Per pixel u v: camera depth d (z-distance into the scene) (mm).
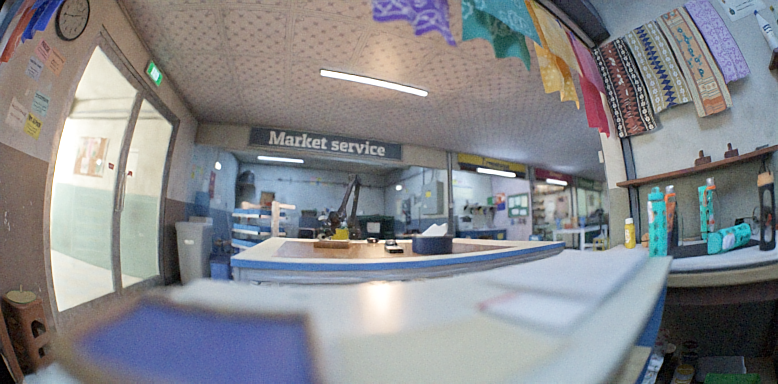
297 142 3622
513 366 145
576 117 2879
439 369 157
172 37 1286
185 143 2645
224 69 1942
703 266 254
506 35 725
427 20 570
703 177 526
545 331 203
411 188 6016
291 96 2659
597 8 1010
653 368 340
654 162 813
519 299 312
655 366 338
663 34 624
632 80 858
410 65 2153
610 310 204
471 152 4853
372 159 4094
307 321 192
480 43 1770
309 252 1072
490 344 192
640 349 320
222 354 116
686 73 528
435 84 2472
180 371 78
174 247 2370
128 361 57
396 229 6662
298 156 5160
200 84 2101
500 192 6575
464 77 2304
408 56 2017
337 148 3865
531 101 2640
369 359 174
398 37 1767
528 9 856
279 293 356
